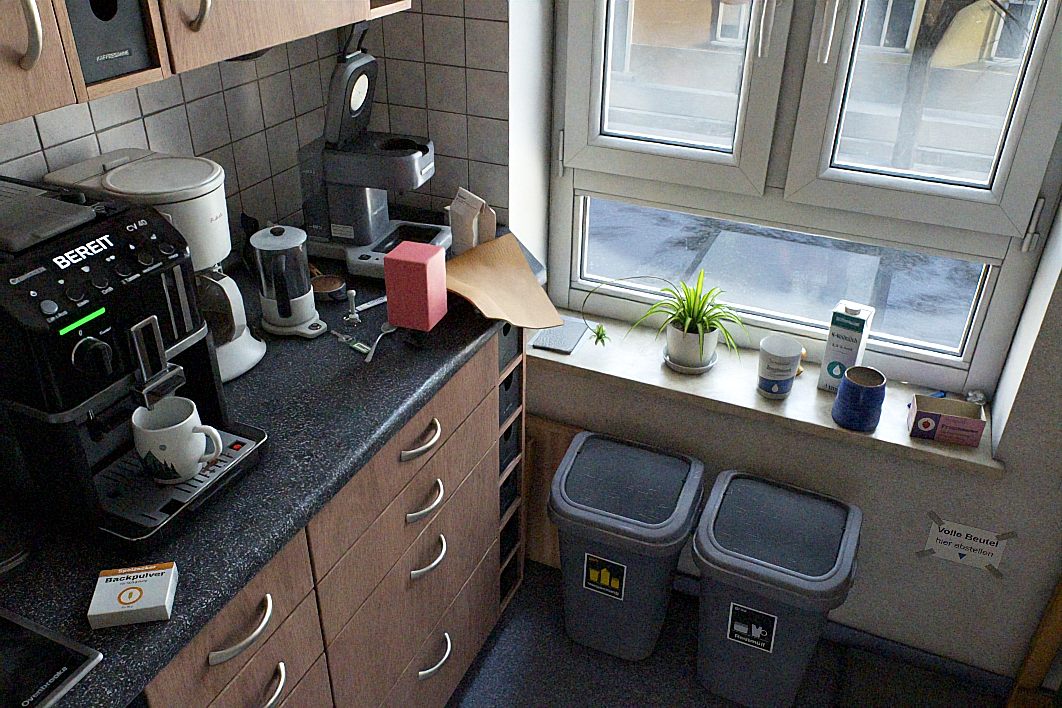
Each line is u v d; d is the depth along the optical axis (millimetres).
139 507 1092
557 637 2171
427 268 1402
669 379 2030
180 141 1596
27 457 1051
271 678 1214
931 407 1869
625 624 2038
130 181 1292
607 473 1946
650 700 2016
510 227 2012
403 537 1504
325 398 1383
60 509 1077
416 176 1687
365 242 1779
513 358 1829
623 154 2032
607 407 2133
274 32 1281
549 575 2353
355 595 1389
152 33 1090
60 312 959
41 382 962
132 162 1360
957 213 1790
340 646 1380
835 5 1655
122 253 1050
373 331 1571
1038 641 1881
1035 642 1891
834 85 1774
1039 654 1895
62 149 1378
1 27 906
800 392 1990
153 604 980
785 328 2098
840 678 2076
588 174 2117
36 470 1056
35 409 990
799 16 1761
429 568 1577
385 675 1561
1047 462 1741
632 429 2133
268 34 1270
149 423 1142
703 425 2041
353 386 1414
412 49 1891
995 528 1854
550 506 1941
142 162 1367
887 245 1906
